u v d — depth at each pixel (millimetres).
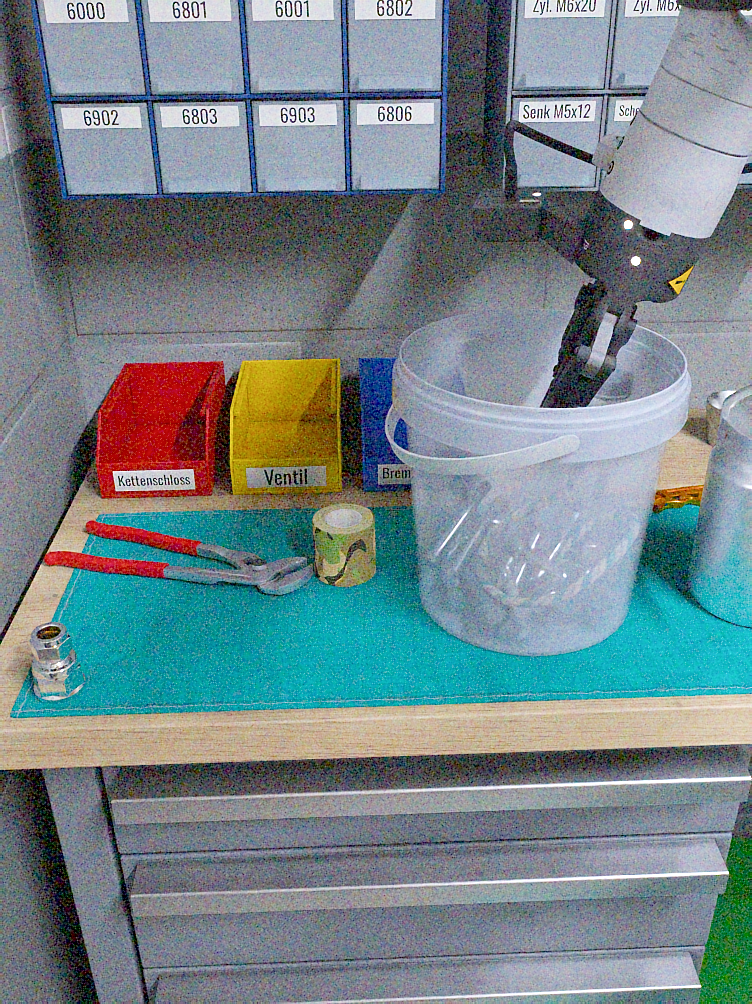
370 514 781
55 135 799
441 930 820
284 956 829
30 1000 851
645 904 815
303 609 752
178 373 1029
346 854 769
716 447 718
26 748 645
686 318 1044
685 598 761
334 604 758
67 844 753
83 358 1039
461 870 754
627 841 777
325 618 742
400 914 808
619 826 768
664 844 775
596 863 759
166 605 759
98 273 995
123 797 690
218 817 698
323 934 817
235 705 655
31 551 884
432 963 840
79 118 793
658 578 787
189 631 729
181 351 1039
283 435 1028
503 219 597
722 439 704
